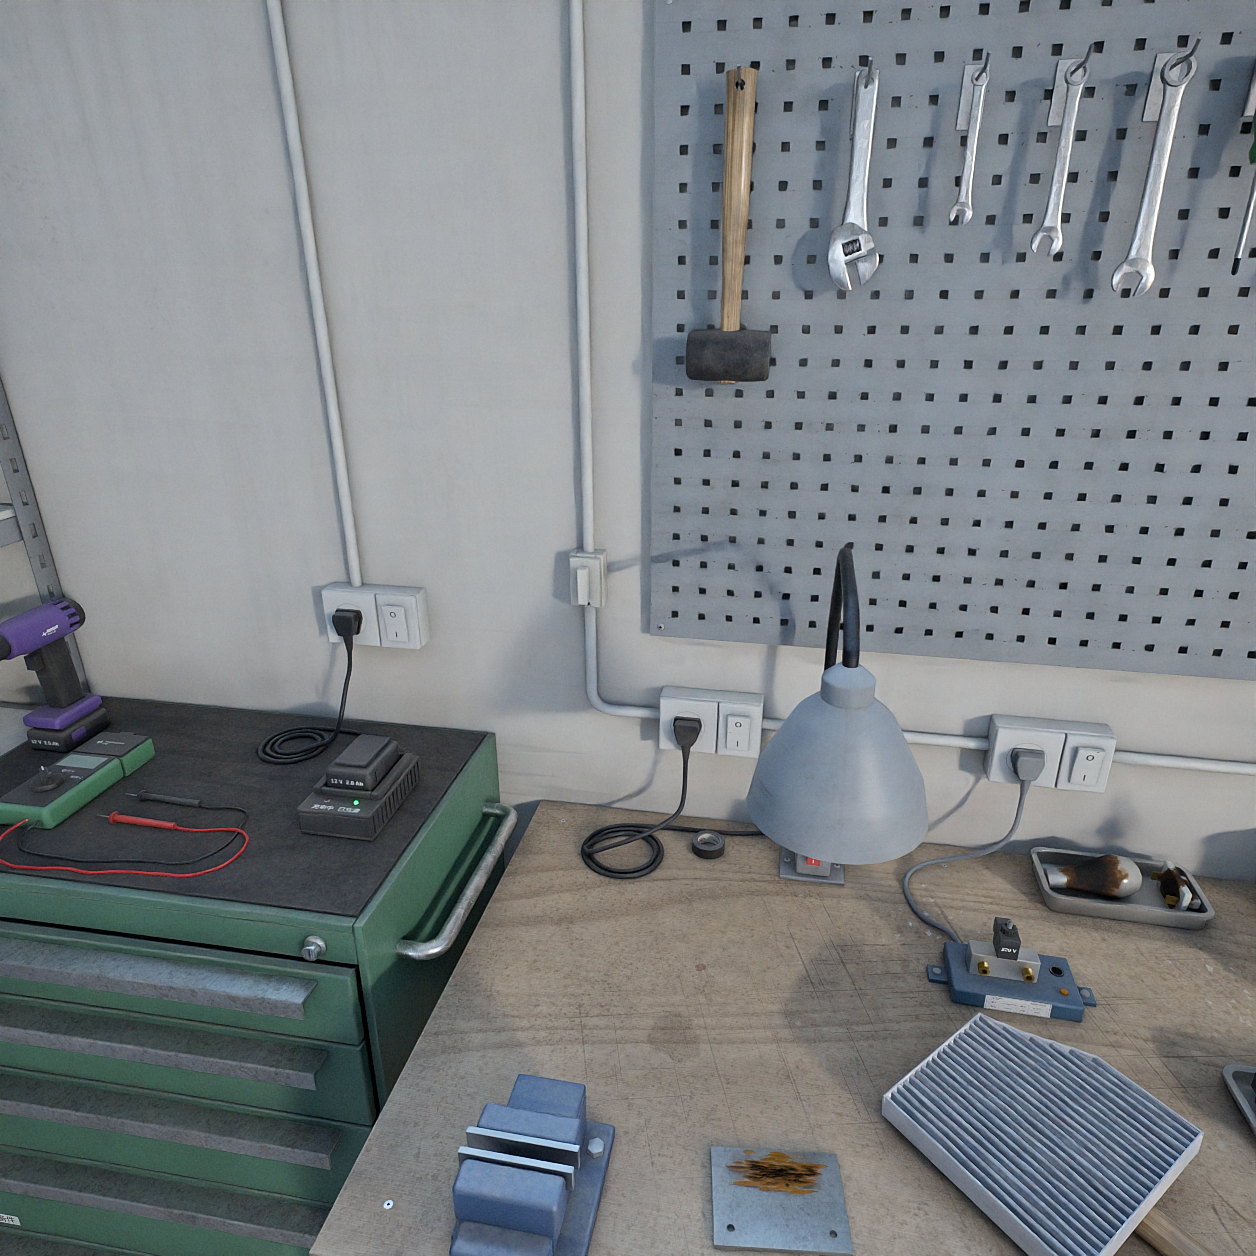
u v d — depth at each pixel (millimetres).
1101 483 1048
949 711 1217
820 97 953
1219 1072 941
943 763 1249
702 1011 1007
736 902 1177
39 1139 1206
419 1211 800
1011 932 1004
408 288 1135
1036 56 906
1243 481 1020
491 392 1166
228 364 1223
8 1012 1092
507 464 1201
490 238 1092
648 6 969
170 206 1154
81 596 1425
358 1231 785
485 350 1146
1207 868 1234
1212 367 982
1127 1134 812
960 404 1044
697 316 1061
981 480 1072
